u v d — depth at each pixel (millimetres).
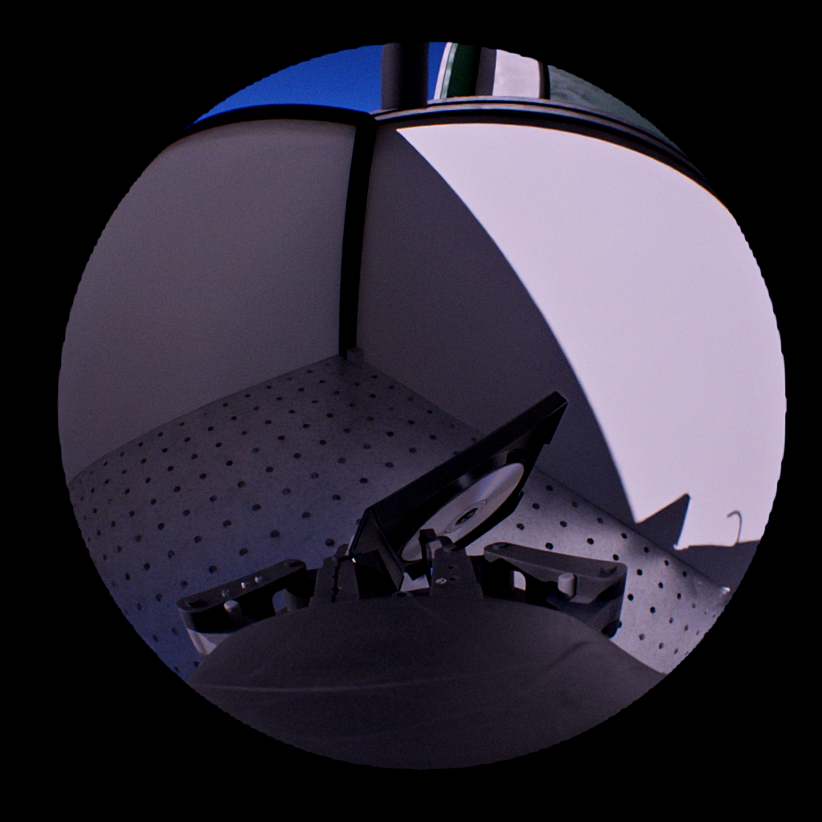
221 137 271
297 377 643
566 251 352
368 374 686
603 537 399
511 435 142
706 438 292
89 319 247
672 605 281
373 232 564
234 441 467
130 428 397
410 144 423
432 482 129
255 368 584
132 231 251
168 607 217
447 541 144
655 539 383
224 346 507
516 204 367
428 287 530
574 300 373
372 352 699
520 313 436
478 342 505
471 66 491
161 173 225
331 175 479
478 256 443
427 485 129
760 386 205
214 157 292
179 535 306
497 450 137
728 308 220
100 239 177
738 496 256
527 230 375
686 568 332
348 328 687
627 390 363
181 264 366
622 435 387
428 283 527
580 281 356
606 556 370
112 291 273
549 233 356
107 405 339
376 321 653
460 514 184
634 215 267
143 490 338
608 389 383
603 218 297
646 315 311
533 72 407
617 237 297
